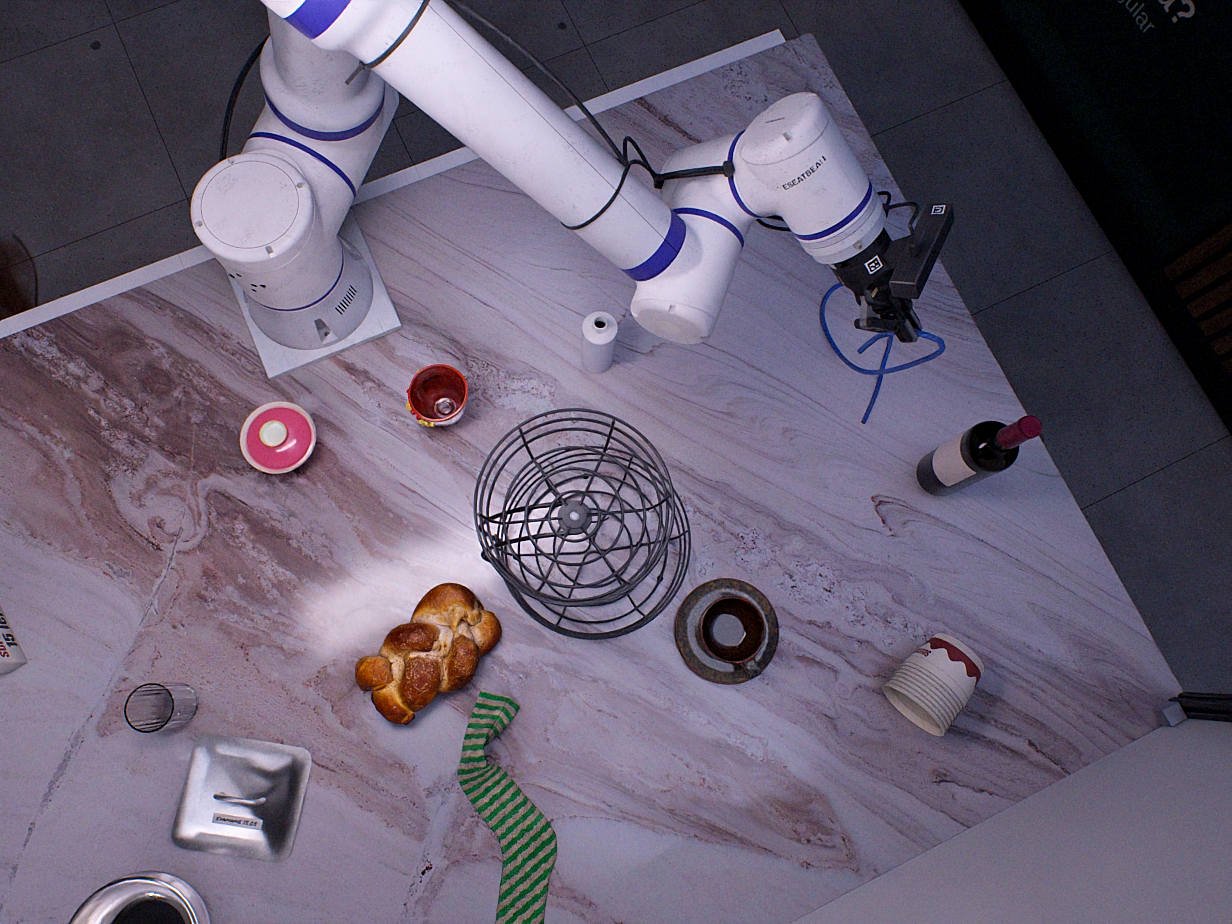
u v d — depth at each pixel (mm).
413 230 1511
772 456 1457
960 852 1273
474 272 1500
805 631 1398
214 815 1295
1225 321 2325
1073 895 1011
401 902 1285
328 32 744
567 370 1471
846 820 1340
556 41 2641
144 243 2440
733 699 1370
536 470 1432
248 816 1298
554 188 895
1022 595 1428
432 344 1469
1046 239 2581
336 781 1316
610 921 1293
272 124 1221
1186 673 2328
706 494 1438
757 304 1513
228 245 1173
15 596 1350
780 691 1376
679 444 1453
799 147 934
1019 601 1425
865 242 1014
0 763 1298
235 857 1286
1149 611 2358
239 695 1335
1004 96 2678
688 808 1332
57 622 1344
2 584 1352
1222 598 2376
